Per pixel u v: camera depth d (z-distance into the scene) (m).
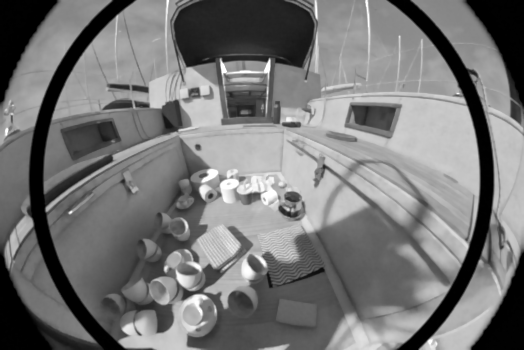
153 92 1.035
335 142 0.475
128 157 0.371
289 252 0.452
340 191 0.373
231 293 0.254
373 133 0.581
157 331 0.153
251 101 4.480
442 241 0.070
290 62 1.445
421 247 0.104
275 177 1.035
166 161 0.680
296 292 0.313
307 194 0.631
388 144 0.489
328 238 0.437
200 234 0.525
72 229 0.116
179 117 1.236
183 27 0.616
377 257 0.208
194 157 0.955
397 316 0.097
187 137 0.860
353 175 0.293
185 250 0.419
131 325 0.107
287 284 0.340
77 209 0.132
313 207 0.569
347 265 0.311
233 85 1.930
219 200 0.763
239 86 2.012
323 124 1.107
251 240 0.512
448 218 0.070
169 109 1.118
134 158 0.402
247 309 0.236
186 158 0.947
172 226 0.453
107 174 0.265
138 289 0.193
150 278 0.299
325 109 1.048
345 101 0.777
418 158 0.330
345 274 0.312
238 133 0.912
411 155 0.365
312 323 0.213
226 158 1.005
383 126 0.633
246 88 2.257
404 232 0.153
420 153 0.318
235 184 0.729
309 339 0.179
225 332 0.202
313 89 1.305
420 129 0.302
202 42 0.972
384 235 0.201
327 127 1.049
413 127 0.335
